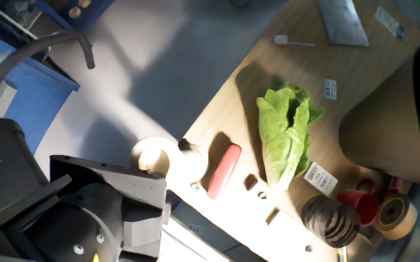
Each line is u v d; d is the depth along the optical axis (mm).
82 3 1409
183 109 1368
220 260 454
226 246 1020
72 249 81
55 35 66
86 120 1454
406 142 228
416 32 489
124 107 1427
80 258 81
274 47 549
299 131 403
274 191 486
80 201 118
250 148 512
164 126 1365
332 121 494
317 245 444
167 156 260
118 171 157
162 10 1538
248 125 522
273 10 1417
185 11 1507
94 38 1585
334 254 430
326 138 489
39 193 83
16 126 92
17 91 972
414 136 207
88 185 156
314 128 498
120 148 1379
